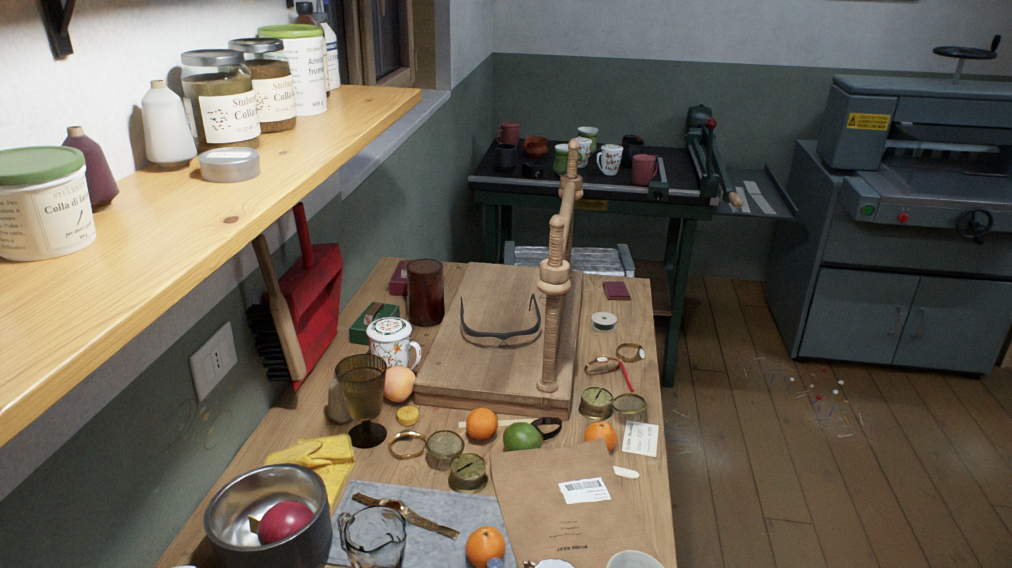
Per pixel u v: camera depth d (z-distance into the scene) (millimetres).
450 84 2639
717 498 2364
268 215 772
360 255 1765
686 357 3159
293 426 1264
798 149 3274
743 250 3820
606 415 1303
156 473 977
